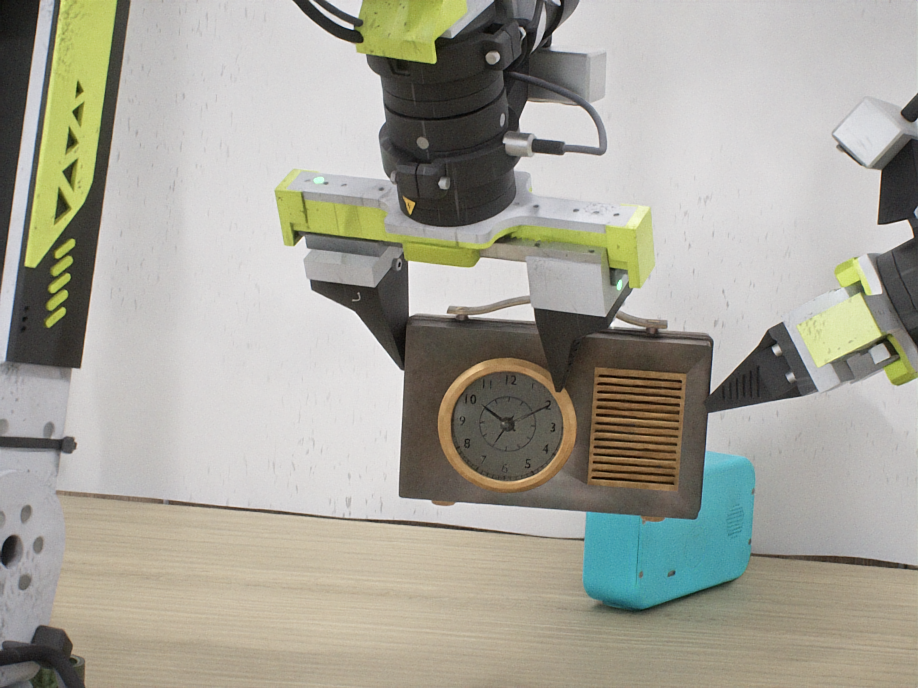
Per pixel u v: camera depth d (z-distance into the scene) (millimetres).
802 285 1548
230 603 1375
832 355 1054
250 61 1601
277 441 1632
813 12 1524
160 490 1656
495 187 1103
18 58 860
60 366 833
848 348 1051
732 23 1536
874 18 1526
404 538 1568
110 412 1656
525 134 1089
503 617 1373
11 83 861
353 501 1623
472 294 1595
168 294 1637
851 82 1531
